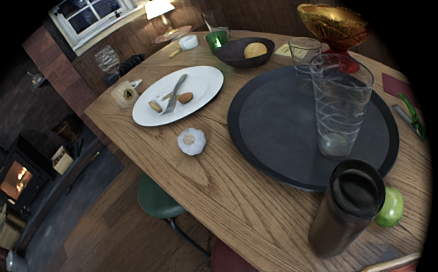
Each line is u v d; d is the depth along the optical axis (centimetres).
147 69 76.9
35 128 183.7
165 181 39.1
